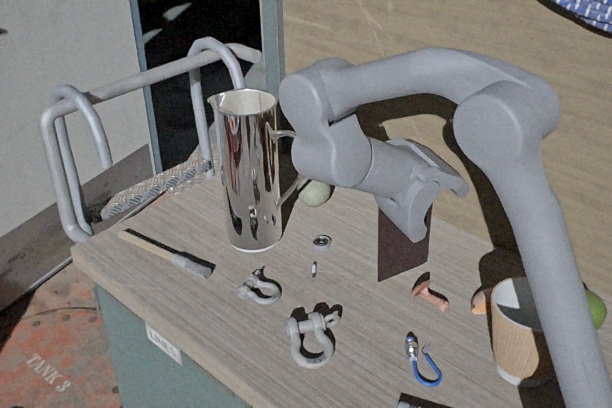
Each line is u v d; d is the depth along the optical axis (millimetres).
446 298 1025
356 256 1116
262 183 1064
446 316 991
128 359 1222
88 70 2261
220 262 1106
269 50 1320
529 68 974
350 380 889
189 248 1140
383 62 649
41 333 2102
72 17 2151
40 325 2133
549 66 952
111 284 1079
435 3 1041
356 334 962
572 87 940
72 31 2164
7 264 2139
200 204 1255
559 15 914
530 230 589
